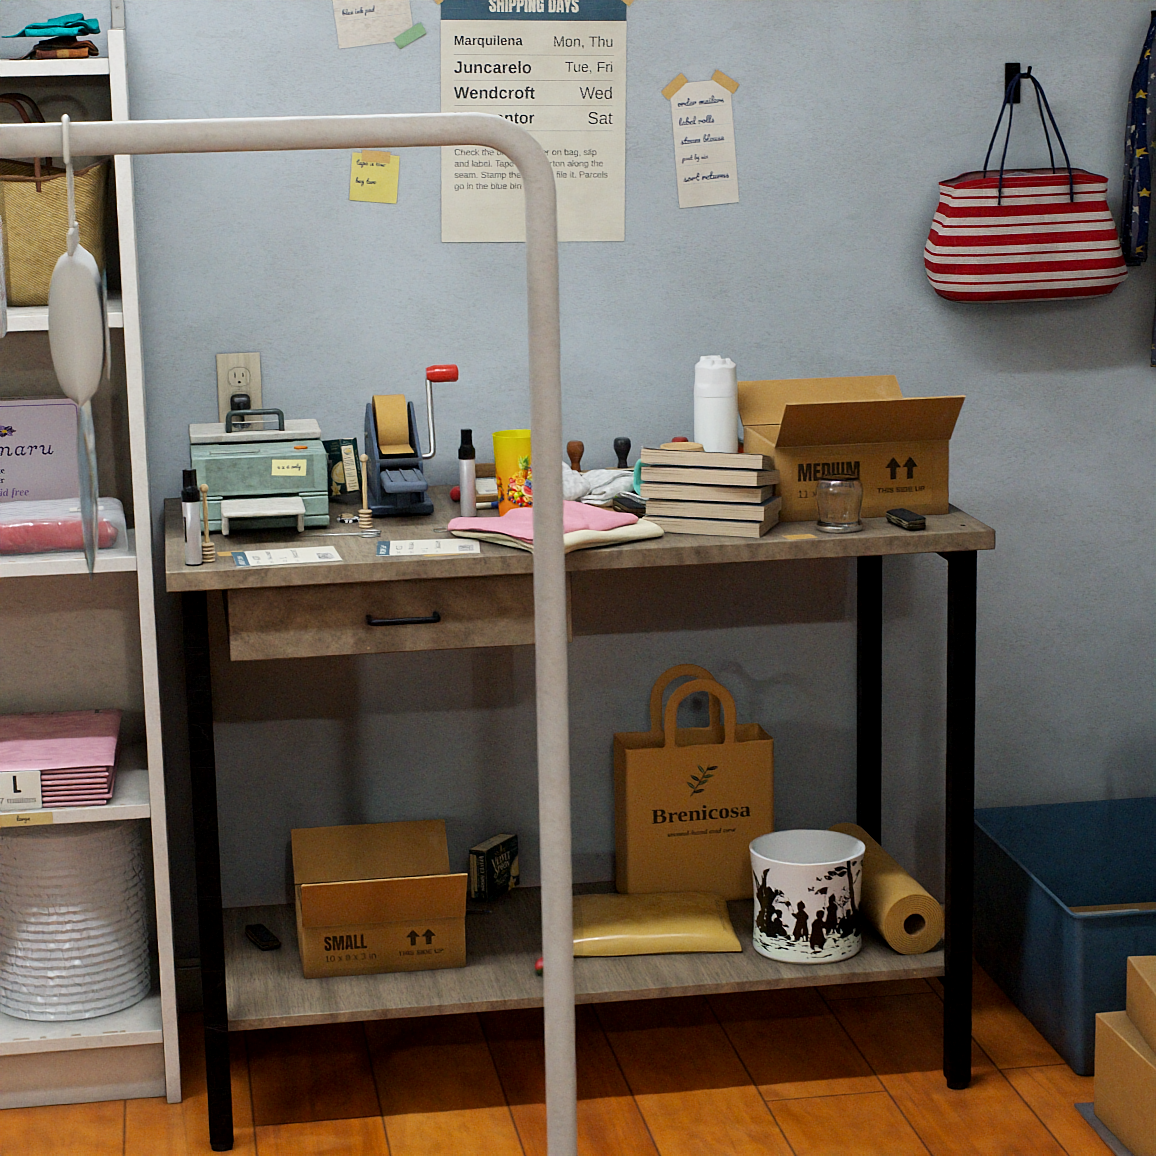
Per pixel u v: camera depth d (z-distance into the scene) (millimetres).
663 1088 4047
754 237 4307
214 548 3703
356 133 1976
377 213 4203
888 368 4388
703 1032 4268
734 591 4423
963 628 3868
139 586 3860
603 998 3928
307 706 4347
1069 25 4319
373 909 3972
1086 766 4588
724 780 4274
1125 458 4486
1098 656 4550
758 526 3792
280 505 3838
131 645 4240
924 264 4362
